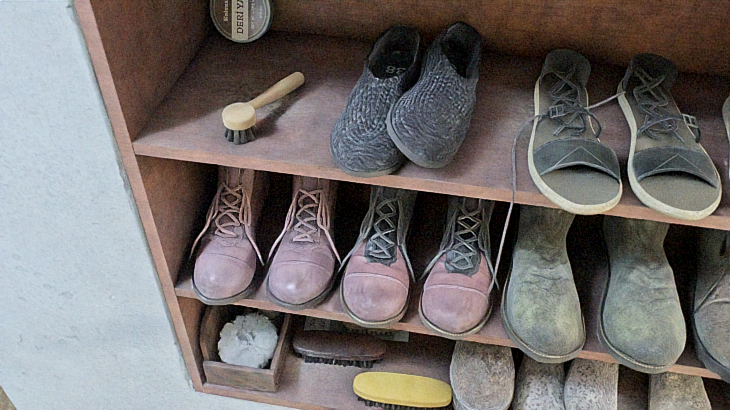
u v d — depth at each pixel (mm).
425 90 725
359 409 1096
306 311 921
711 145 768
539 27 883
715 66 878
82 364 1156
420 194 1097
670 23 848
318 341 1147
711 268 897
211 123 782
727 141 775
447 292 882
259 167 744
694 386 1063
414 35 861
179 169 901
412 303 925
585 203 669
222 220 943
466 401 1031
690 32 852
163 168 849
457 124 723
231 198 950
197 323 1057
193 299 1024
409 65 867
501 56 912
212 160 750
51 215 877
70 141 774
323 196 944
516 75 876
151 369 1125
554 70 814
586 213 669
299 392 1117
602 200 673
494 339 889
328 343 1144
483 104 823
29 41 683
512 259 962
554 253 901
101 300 1001
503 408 1034
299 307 895
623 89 827
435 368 1158
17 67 710
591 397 1036
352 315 885
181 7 838
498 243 1016
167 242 893
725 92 854
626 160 744
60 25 661
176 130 771
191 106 808
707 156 710
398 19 911
